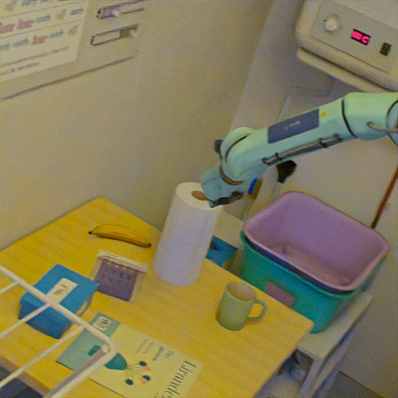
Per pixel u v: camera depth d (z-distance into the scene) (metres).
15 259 2.108
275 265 2.587
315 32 2.527
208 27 2.581
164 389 1.867
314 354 2.580
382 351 3.106
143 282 2.180
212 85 2.818
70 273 2.018
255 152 1.653
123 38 2.141
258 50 3.003
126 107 2.372
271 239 2.891
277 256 2.549
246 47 2.915
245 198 3.206
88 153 2.309
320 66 2.605
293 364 2.784
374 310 3.073
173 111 2.652
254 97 3.065
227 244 2.811
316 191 3.051
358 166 2.943
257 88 3.048
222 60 2.791
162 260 2.198
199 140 2.949
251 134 1.668
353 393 3.209
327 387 3.105
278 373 2.777
